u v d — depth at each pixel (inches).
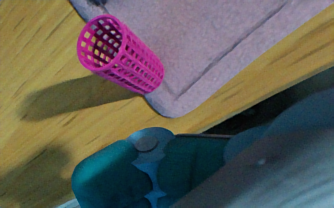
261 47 4.88
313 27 4.67
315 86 25.84
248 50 4.97
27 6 7.57
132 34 4.17
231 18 5.05
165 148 2.59
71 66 7.08
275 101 32.68
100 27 4.21
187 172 2.42
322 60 4.66
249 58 4.97
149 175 2.71
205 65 5.35
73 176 2.99
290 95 30.96
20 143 8.49
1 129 8.87
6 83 8.44
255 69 4.99
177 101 5.74
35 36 7.57
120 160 2.73
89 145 7.13
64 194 7.83
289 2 4.73
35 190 8.44
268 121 33.15
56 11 7.08
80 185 2.85
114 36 4.60
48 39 7.35
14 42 8.02
